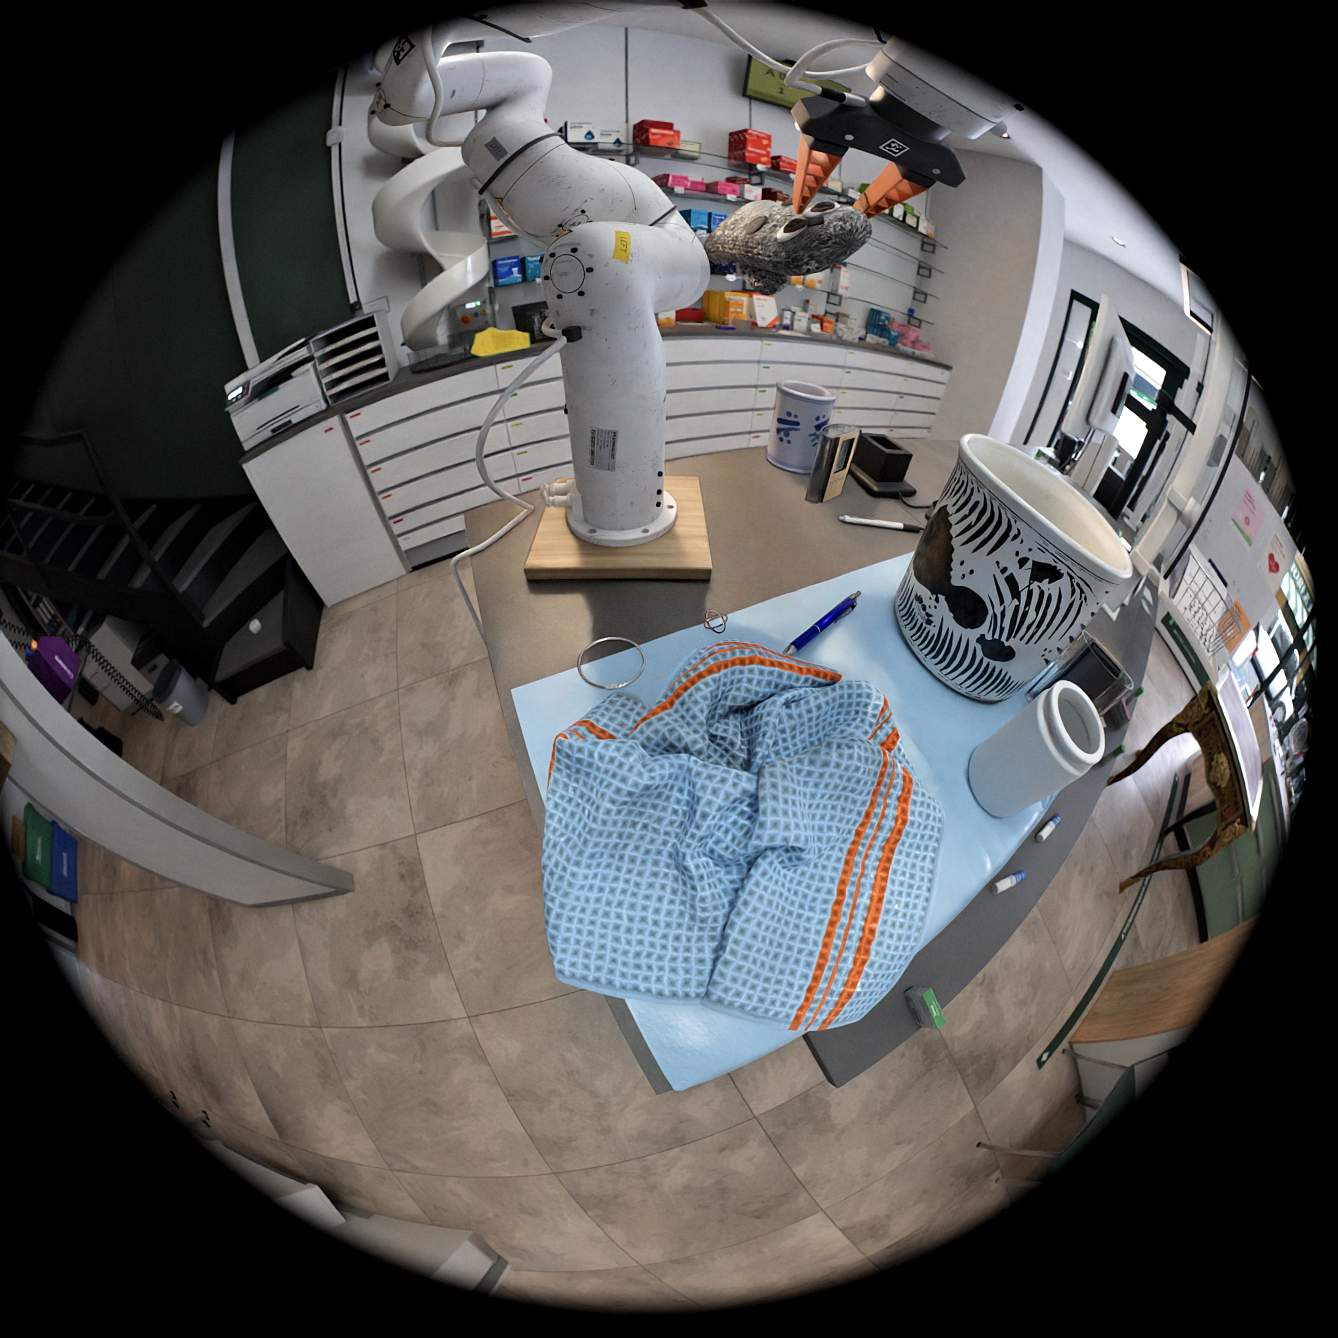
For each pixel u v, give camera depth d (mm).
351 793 1147
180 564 1161
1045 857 370
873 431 2296
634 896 229
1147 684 1319
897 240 1455
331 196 527
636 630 371
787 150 903
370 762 1225
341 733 1288
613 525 410
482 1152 438
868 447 522
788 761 246
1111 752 416
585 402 308
